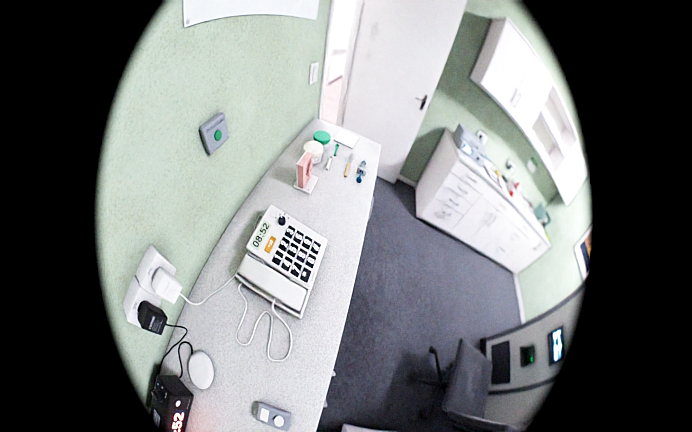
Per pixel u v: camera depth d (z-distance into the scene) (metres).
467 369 0.653
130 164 0.101
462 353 0.720
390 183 2.145
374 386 0.928
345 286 0.425
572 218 0.693
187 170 0.241
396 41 1.080
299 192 0.561
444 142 1.540
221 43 0.200
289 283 0.342
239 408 0.210
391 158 1.915
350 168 0.690
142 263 0.145
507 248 1.535
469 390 0.583
